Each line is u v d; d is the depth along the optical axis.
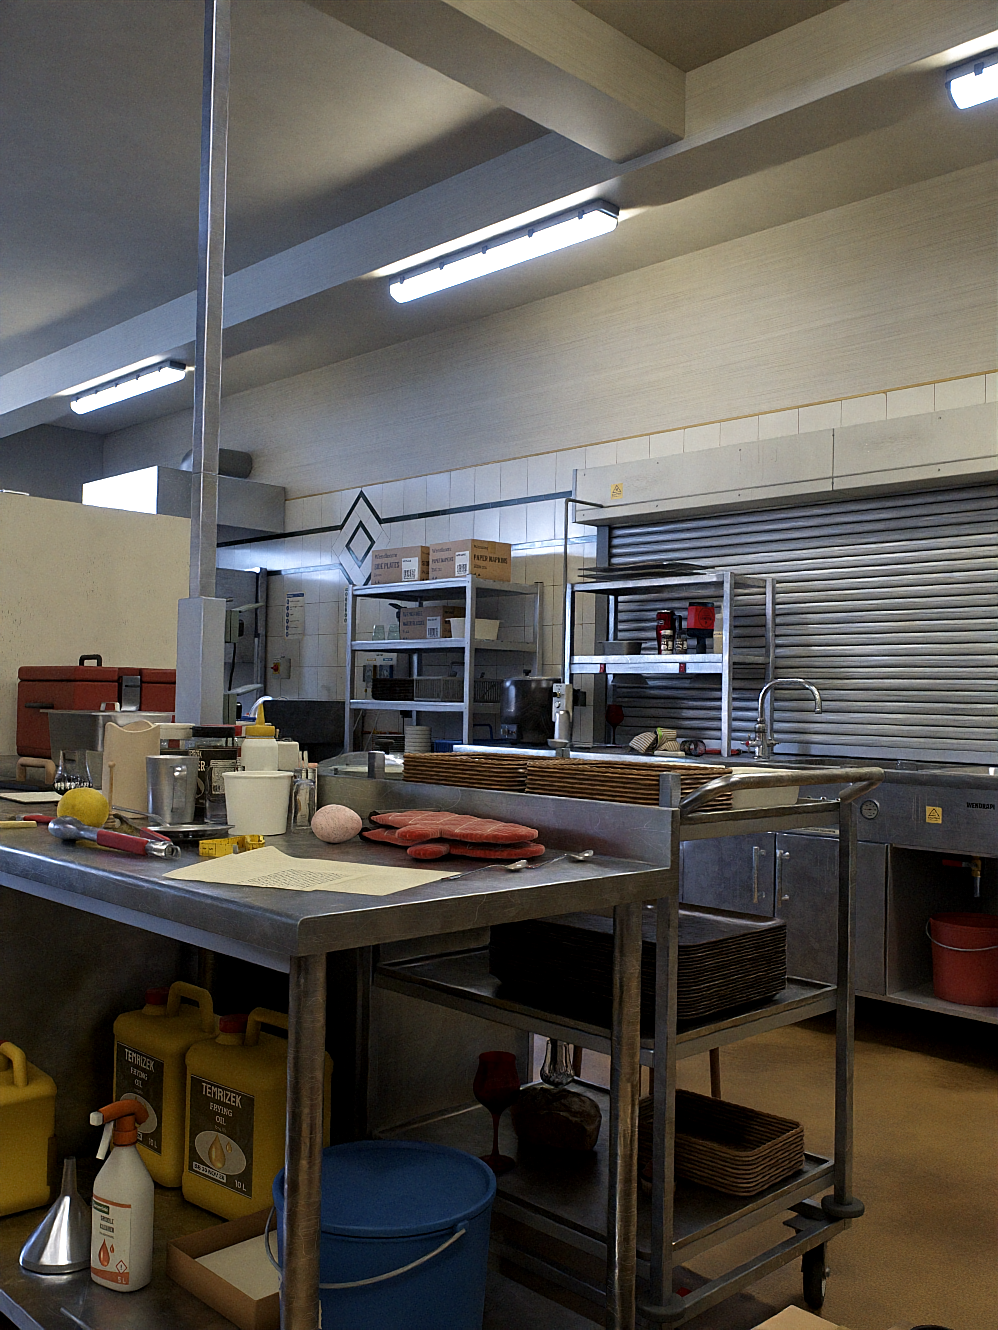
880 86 3.493
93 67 3.977
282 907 1.273
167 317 6.344
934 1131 3.133
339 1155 1.671
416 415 6.861
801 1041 3.949
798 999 2.102
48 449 9.324
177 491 7.221
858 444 4.603
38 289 6.190
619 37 3.694
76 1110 2.293
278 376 7.781
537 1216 1.979
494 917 1.410
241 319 5.822
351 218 5.187
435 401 6.747
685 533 5.412
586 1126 2.231
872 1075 3.600
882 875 3.898
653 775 1.873
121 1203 1.765
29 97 4.188
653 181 4.160
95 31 3.760
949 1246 2.464
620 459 5.753
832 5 3.538
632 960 1.640
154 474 7.149
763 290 5.213
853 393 4.888
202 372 2.682
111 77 4.039
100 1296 1.752
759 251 5.234
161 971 2.419
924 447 4.411
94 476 9.589
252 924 1.274
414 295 5.110
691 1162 2.110
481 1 3.281
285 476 7.786
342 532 7.316
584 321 5.958
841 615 4.843
